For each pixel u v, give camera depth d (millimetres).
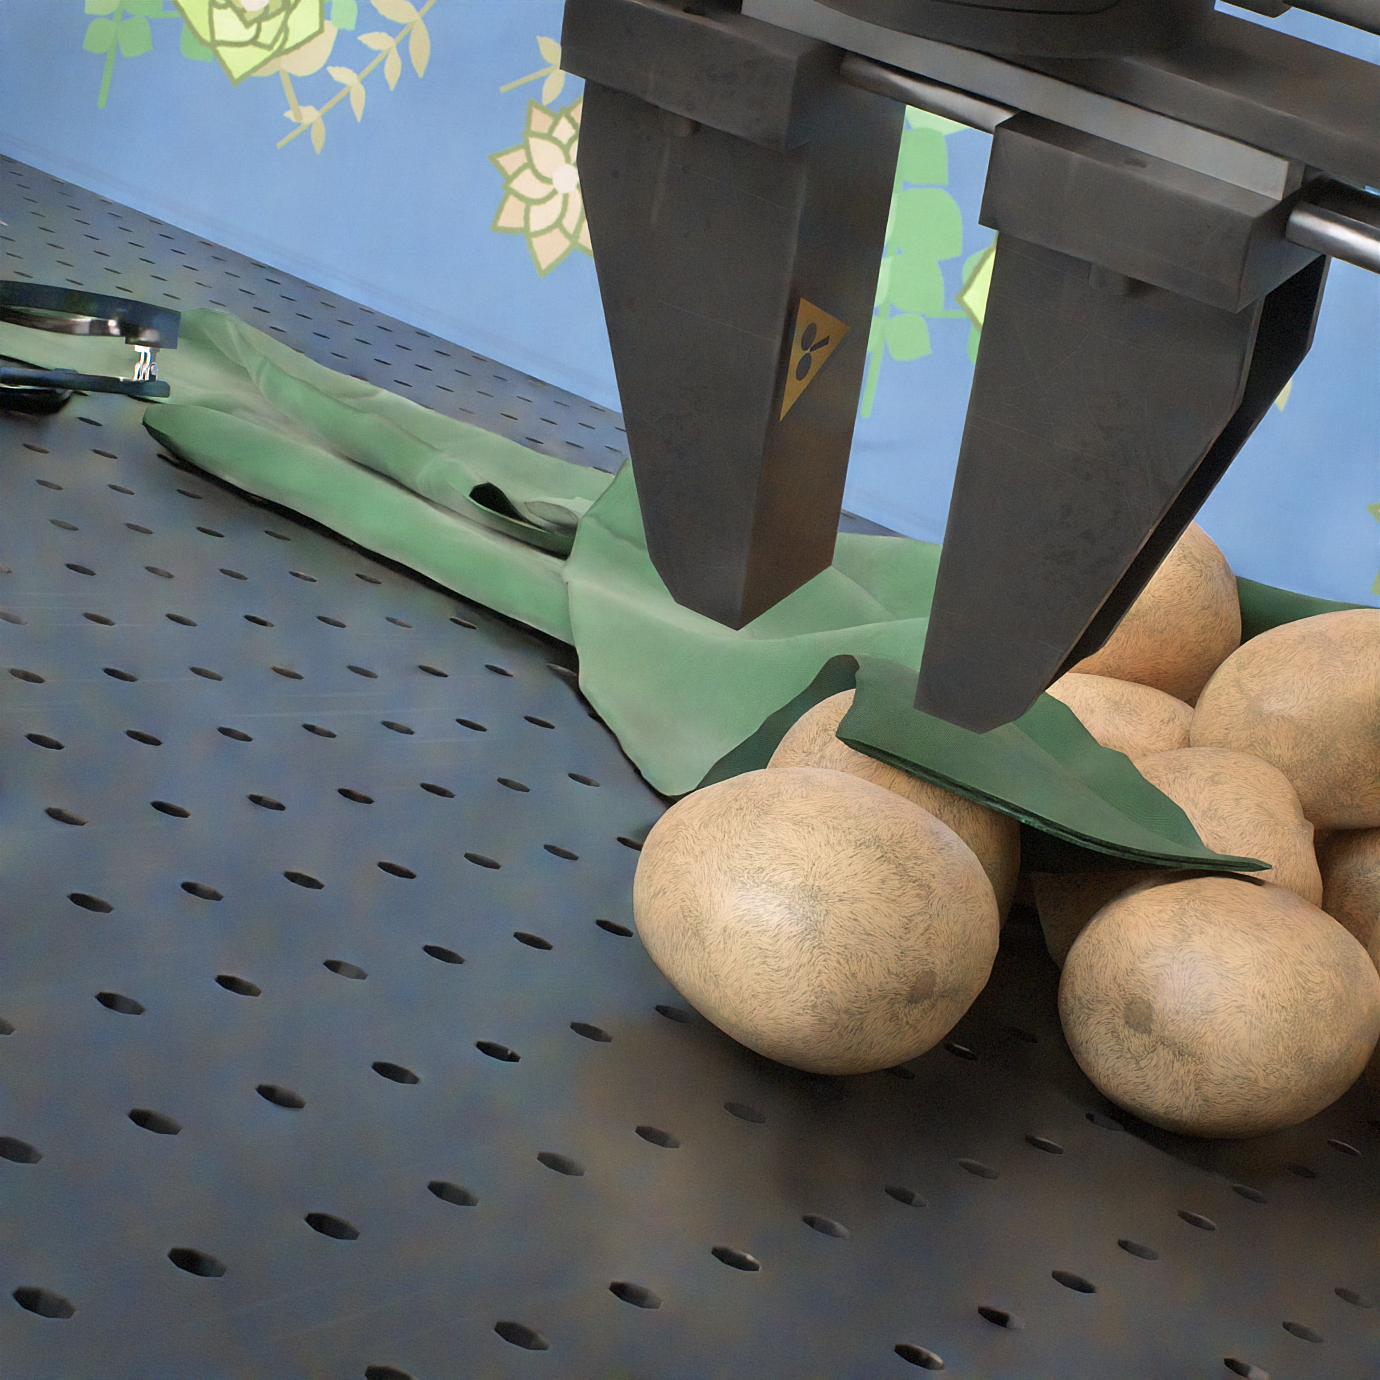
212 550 676
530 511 805
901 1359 374
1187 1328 418
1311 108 374
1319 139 370
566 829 557
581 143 429
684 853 462
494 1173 386
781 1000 450
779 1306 377
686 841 463
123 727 519
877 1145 448
